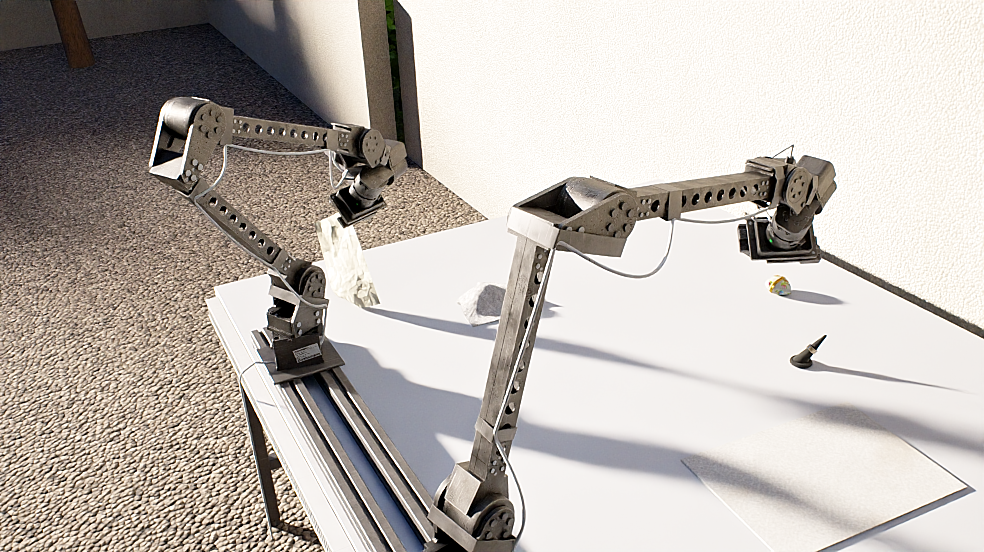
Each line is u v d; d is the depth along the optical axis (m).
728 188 1.193
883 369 1.686
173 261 3.946
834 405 1.590
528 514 1.371
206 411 2.906
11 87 6.964
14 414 2.925
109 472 2.640
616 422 1.572
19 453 2.735
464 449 1.520
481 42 3.844
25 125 5.981
